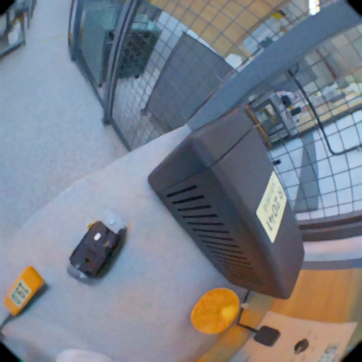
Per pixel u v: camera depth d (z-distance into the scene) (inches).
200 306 7.16
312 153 28.12
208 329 6.04
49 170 30.71
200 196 5.64
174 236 8.64
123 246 7.05
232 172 4.31
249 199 4.43
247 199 4.37
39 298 3.42
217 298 7.36
